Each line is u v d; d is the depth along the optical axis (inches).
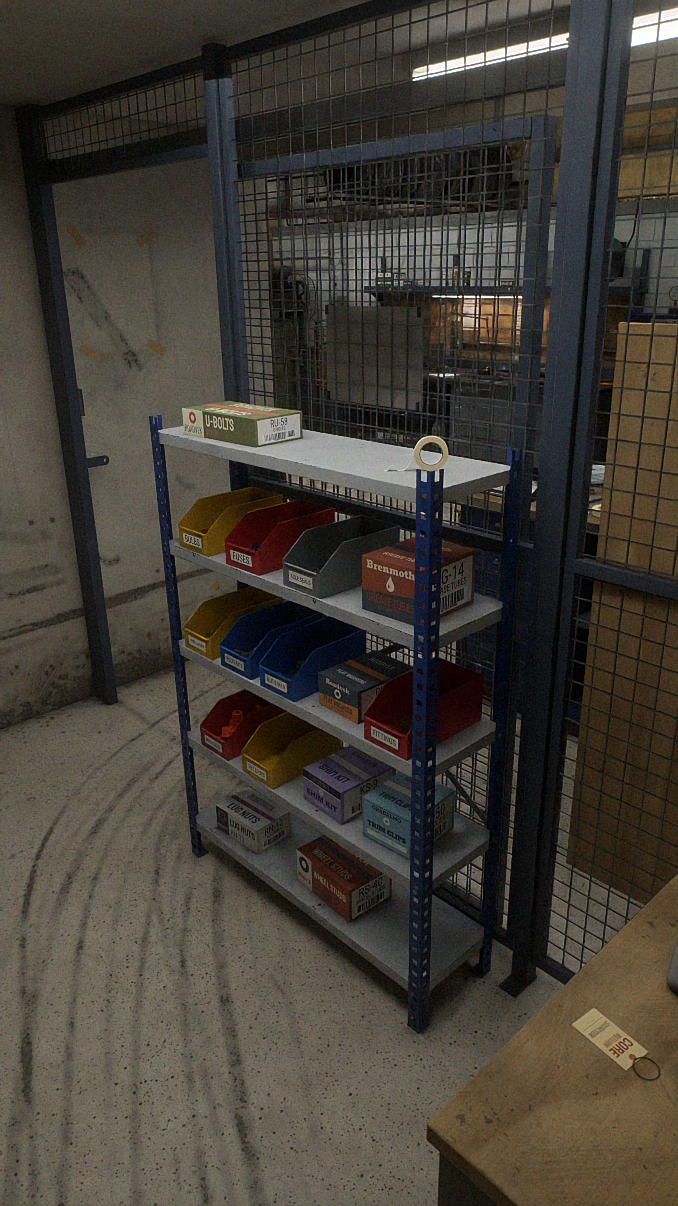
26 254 126.72
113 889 105.89
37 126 118.07
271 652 89.88
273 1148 74.28
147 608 157.90
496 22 83.86
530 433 75.92
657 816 74.65
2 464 132.28
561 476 70.46
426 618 68.62
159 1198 70.43
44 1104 78.59
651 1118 38.67
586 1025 43.43
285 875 99.53
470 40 88.87
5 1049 84.26
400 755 76.24
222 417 84.38
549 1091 40.02
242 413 84.46
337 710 83.95
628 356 65.42
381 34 87.40
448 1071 81.10
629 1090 40.00
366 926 91.58
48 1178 72.15
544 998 89.00
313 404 400.24
